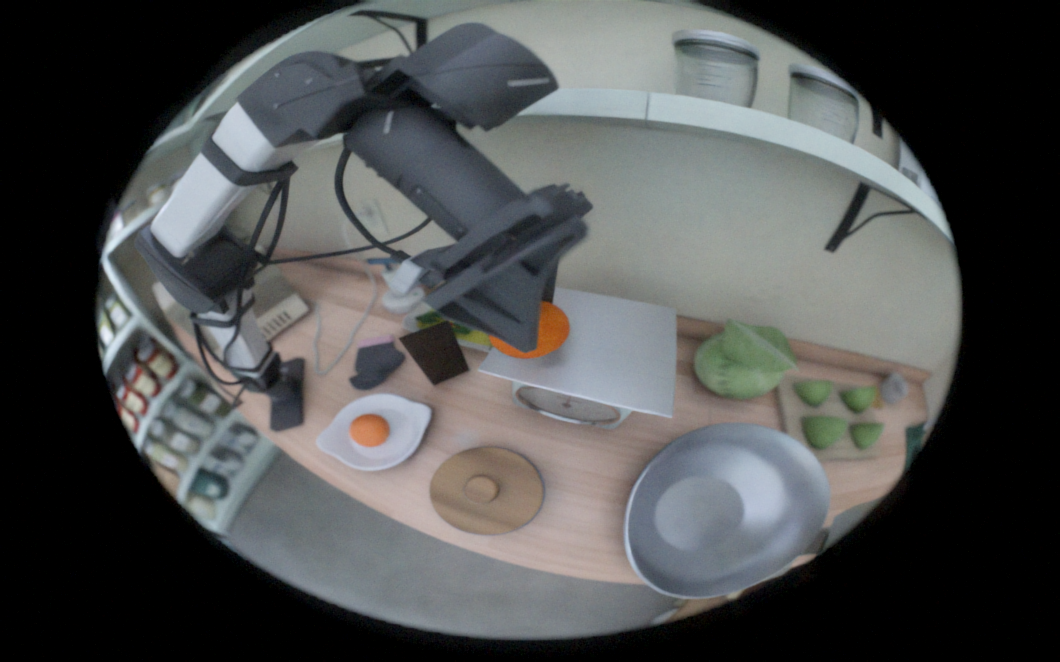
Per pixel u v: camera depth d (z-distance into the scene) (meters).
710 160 0.295
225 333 0.235
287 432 0.356
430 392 0.446
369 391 0.442
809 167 0.237
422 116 0.115
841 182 0.226
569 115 0.180
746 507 0.250
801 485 0.215
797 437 0.319
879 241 0.248
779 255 0.357
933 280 0.202
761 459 0.283
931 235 0.160
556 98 0.170
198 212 0.120
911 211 0.122
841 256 0.304
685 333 0.545
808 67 0.077
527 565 0.218
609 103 0.162
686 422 0.388
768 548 0.156
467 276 0.129
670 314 0.348
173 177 0.359
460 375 0.477
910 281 0.246
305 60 0.059
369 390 0.444
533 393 0.353
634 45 0.194
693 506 0.271
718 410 0.401
